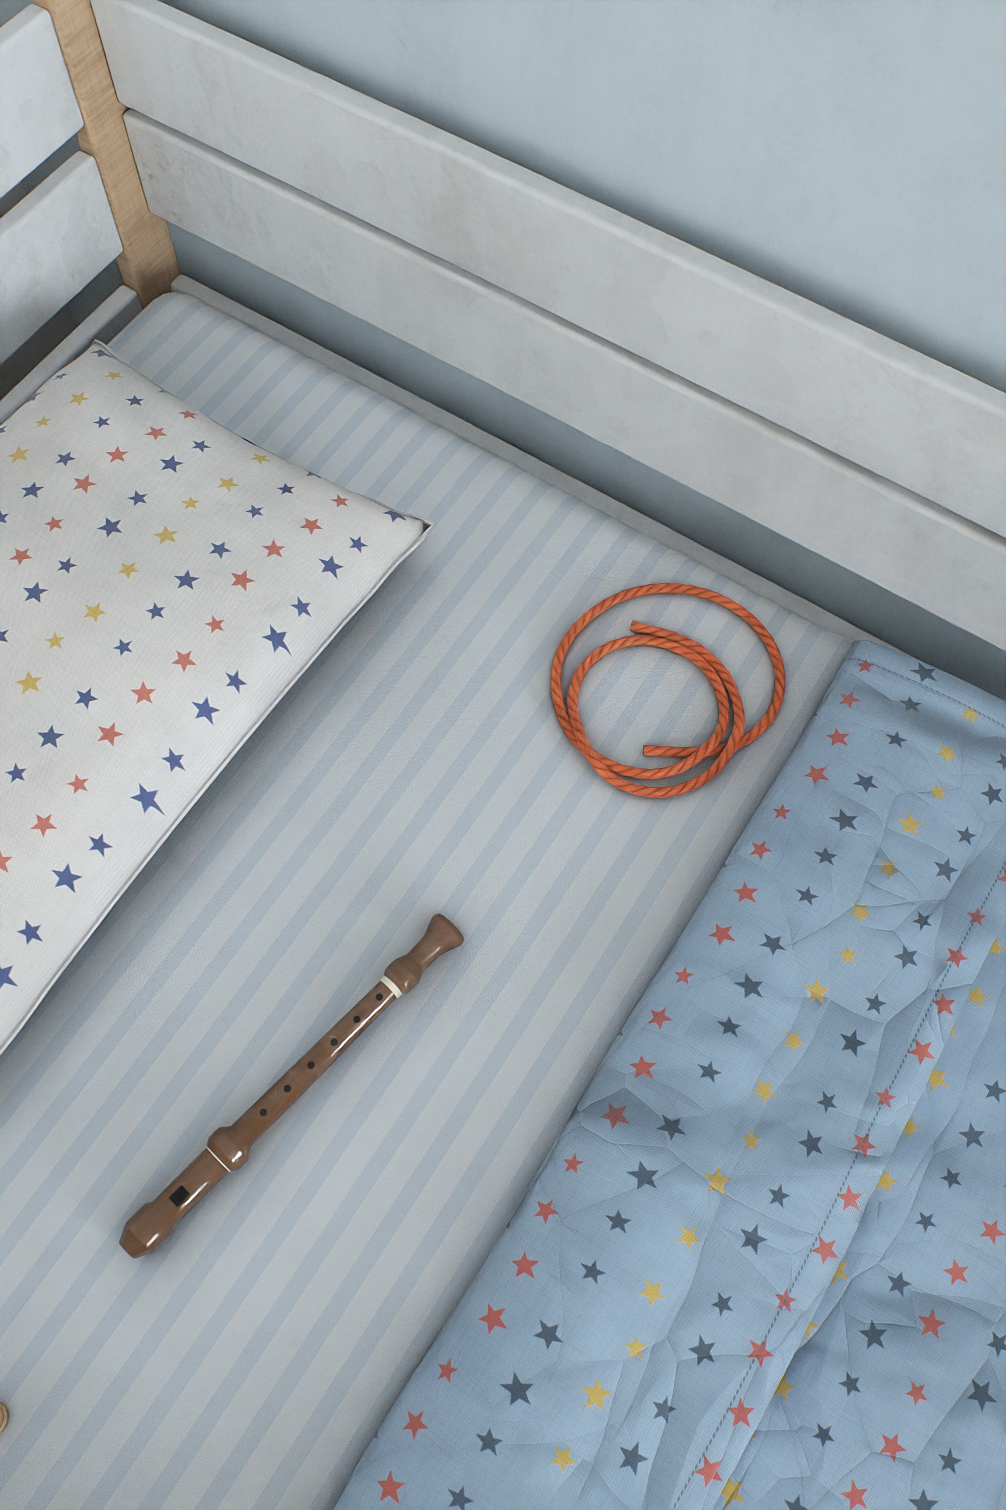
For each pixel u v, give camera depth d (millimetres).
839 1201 852
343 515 1027
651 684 1063
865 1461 805
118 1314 849
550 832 1004
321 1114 908
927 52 733
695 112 854
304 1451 817
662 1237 837
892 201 823
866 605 1163
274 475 1040
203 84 1036
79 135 1124
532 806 1013
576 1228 843
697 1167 857
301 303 1288
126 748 918
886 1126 873
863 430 931
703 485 1084
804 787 990
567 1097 917
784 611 1103
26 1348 839
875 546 1022
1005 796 981
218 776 1019
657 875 991
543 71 897
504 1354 809
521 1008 944
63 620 945
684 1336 813
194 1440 818
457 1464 782
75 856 890
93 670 932
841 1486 799
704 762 1033
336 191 1049
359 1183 889
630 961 961
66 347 1244
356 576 1017
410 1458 788
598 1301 818
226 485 1021
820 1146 866
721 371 965
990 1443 810
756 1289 827
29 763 901
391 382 1309
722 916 946
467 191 965
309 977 951
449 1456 785
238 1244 870
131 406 1053
